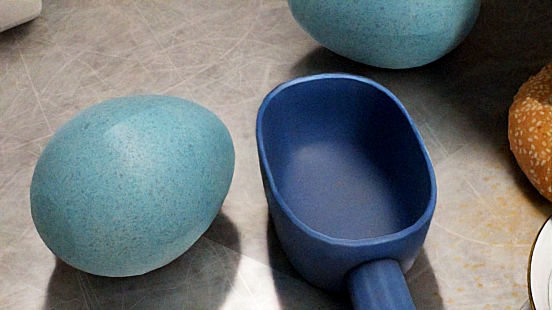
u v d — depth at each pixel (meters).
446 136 0.470
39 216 0.385
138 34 0.520
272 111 0.435
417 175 0.418
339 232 0.427
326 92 0.443
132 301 0.407
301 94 0.441
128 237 0.379
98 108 0.393
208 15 0.530
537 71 0.500
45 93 0.490
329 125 0.450
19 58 0.508
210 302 0.407
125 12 0.532
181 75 0.498
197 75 0.498
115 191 0.375
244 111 0.481
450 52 0.509
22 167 0.457
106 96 0.488
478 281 0.413
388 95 0.432
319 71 0.500
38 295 0.409
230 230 0.432
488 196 0.445
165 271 0.418
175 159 0.385
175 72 0.500
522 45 0.513
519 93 0.459
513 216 0.437
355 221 0.430
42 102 0.486
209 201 0.397
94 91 0.491
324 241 0.381
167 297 0.409
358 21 0.466
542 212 0.438
